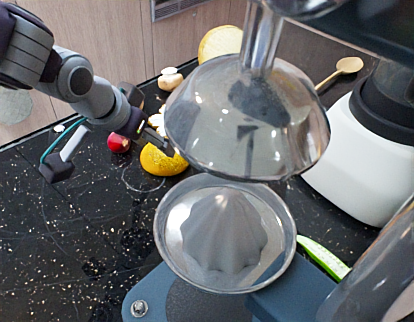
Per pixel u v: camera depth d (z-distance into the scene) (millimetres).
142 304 362
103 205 477
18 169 510
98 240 440
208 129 154
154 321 362
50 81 276
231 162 153
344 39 104
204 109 155
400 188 423
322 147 166
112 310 384
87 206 474
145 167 511
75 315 379
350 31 101
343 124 444
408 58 95
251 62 151
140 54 2016
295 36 860
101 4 1673
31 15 247
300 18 82
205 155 155
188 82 169
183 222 264
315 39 855
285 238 266
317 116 163
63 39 1629
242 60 154
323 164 477
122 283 405
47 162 351
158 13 1992
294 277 243
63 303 386
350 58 775
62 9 1553
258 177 154
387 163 418
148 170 510
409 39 91
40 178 502
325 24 105
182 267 246
